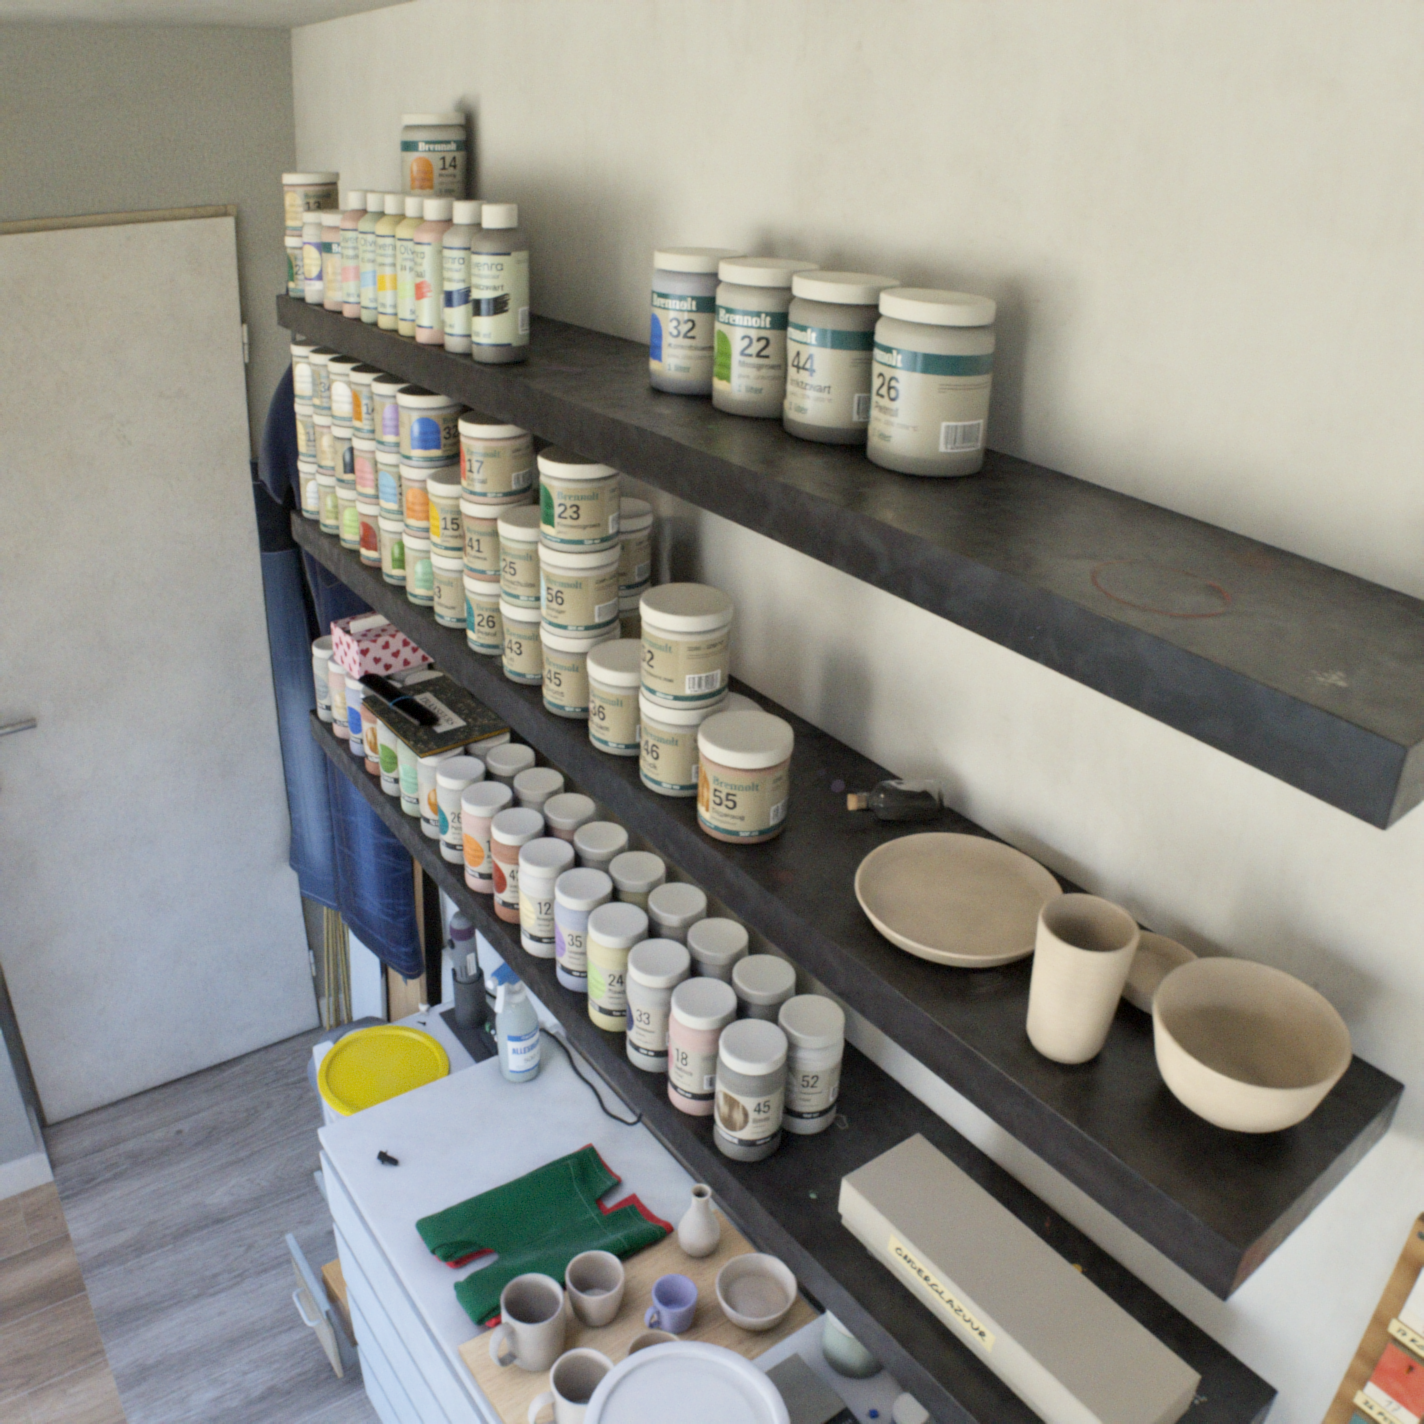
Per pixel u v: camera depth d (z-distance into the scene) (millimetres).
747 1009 1395
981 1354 1099
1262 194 855
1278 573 855
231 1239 2625
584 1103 2070
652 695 1250
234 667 2797
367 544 1860
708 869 1213
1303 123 814
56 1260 2514
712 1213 1756
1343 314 826
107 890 2770
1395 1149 921
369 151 2167
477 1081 2103
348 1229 1953
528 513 1482
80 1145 2831
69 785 2630
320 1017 3301
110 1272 2505
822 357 1085
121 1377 2275
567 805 1738
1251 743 688
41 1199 2664
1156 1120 874
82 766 2636
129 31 2199
